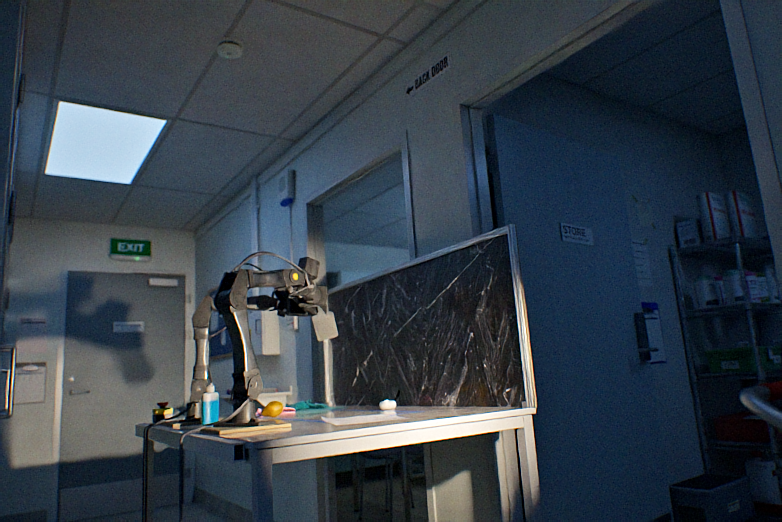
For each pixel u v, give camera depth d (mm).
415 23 2494
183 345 5248
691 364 3162
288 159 3676
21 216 4716
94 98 2932
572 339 2429
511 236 1879
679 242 3414
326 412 2292
